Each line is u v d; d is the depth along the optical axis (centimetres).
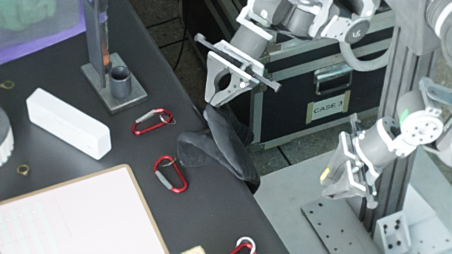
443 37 165.5
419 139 150.5
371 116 310.2
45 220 178.4
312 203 230.0
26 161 186.7
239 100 287.7
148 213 179.7
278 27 185.8
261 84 270.6
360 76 285.3
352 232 225.4
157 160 185.6
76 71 200.7
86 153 188.1
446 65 323.9
